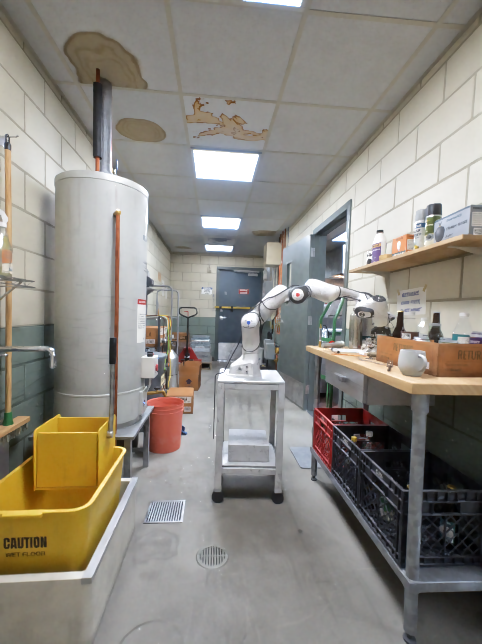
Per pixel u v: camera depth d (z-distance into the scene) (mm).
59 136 2041
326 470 1876
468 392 1039
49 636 1031
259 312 1962
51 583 1022
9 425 1504
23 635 1024
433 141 1707
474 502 1157
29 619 1023
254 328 1916
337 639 1116
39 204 1828
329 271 7142
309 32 1544
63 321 1760
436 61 1694
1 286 1439
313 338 3716
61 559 1092
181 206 4106
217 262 7311
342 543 1579
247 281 7456
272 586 1319
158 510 1785
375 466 1324
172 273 7240
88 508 1116
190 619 1169
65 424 1535
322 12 1441
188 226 5052
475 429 1384
